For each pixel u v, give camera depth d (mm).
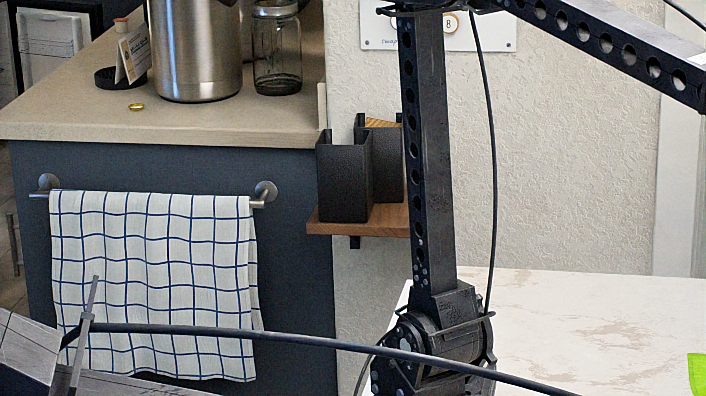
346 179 2264
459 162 2432
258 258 2607
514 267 2485
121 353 2633
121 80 2738
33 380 552
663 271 2420
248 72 2837
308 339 623
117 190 2608
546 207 2434
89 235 2570
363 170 2255
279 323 2649
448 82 2384
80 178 2613
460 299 1403
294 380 2688
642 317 1879
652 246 2425
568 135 2380
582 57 2327
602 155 2382
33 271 2703
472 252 2489
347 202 2278
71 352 2664
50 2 5160
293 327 2647
